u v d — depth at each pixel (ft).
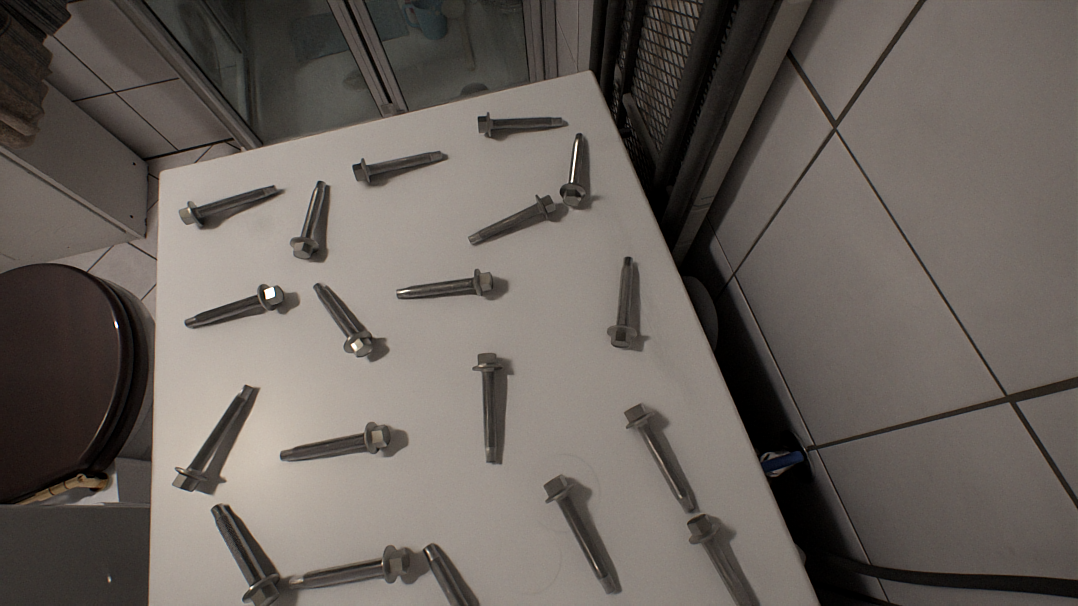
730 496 1.423
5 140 3.256
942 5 0.886
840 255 1.333
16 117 3.120
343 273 1.726
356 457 1.490
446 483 1.456
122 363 2.932
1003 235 0.890
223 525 1.391
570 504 1.375
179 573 1.384
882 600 1.572
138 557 2.337
